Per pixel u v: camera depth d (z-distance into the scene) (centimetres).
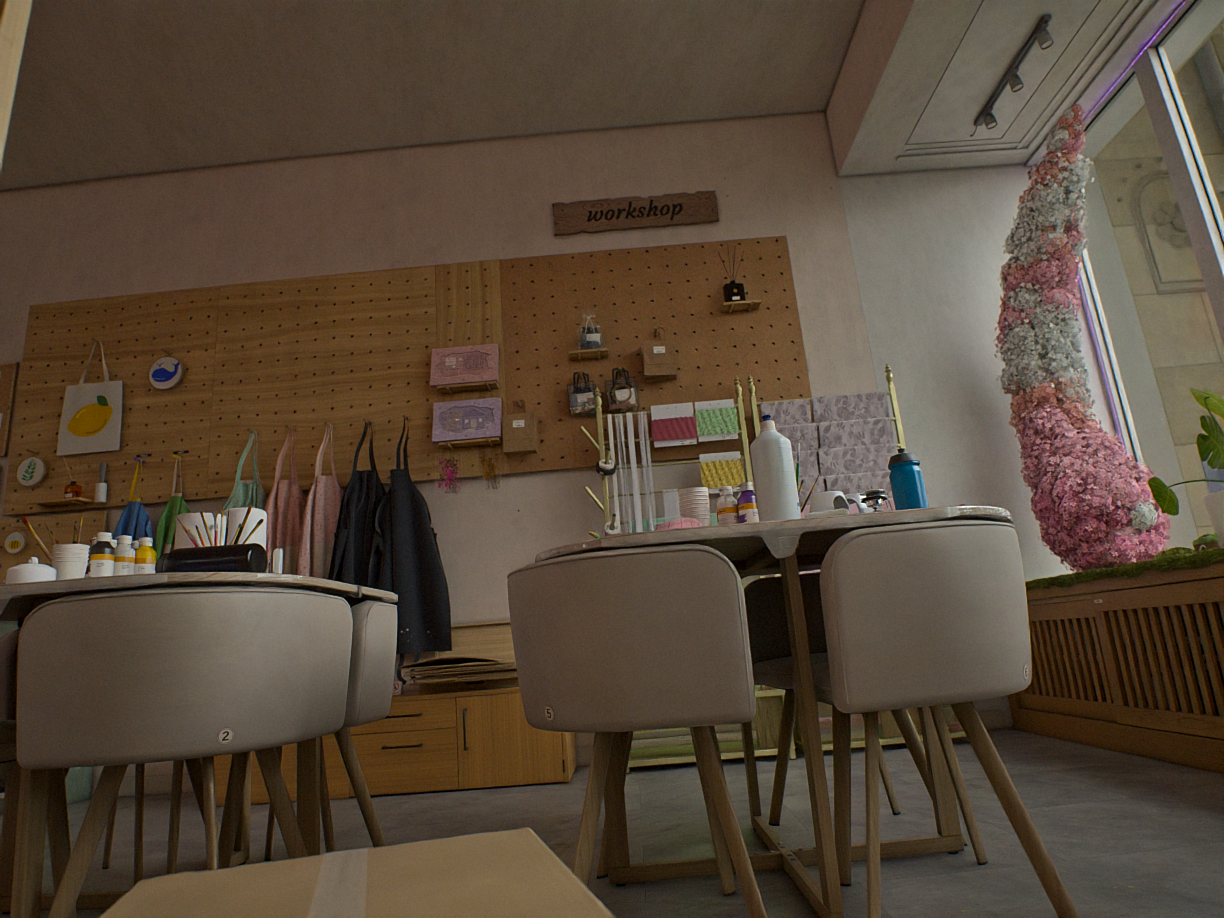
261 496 375.8
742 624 130.0
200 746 137.0
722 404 376.3
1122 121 389.8
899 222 415.1
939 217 415.3
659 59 385.6
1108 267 405.2
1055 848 164.7
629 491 380.8
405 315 404.5
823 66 398.8
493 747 309.6
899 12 319.2
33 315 411.3
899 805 219.4
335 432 388.9
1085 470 318.6
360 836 236.3
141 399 396.6
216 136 412.1
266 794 307.1
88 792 347.6
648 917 146.7
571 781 309.0
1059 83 358.2
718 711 128.1
